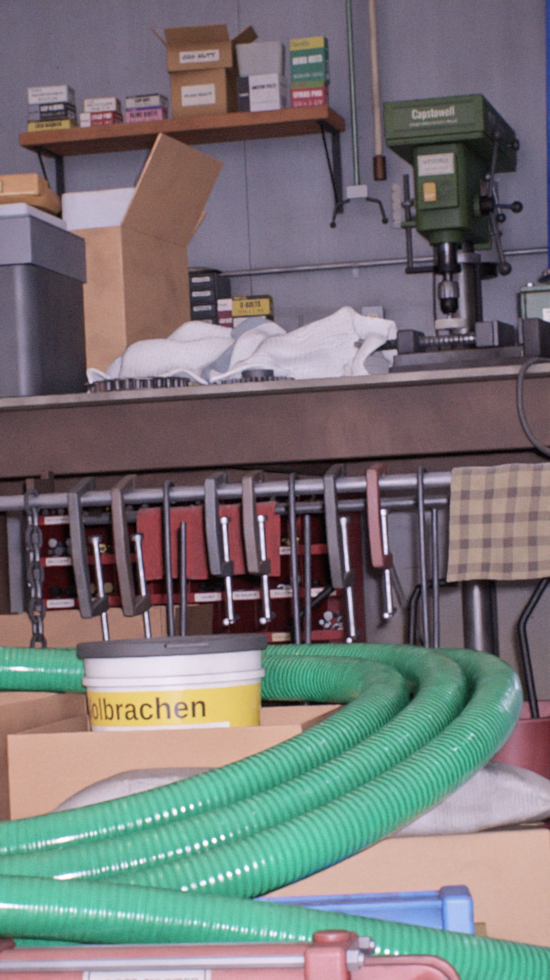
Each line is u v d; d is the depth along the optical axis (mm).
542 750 3492
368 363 3662
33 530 3529
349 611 3496
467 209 6250
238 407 3569
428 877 2494
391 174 6893
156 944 2113
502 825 2505
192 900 2148
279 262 6966
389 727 2460
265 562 3484
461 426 3490
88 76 7111
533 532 3361
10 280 3610
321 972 2004
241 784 2358
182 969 2035
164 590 6835
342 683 2806
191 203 4195
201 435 3582
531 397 3467
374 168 6849
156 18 7065
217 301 6834
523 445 3469
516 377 3459
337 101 6933
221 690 2786
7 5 7174
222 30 6759
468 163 6296
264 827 2303
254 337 3705
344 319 3616
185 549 3519
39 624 3522
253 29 6849
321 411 3539
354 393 3528
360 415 3526
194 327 3785
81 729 3088
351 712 2506
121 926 2129
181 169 4084
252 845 2238
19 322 3607
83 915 2123
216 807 2341
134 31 7080
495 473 3376
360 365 3532
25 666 3061
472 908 2343
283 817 2314
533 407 3466
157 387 3560
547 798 2492
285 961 2017
